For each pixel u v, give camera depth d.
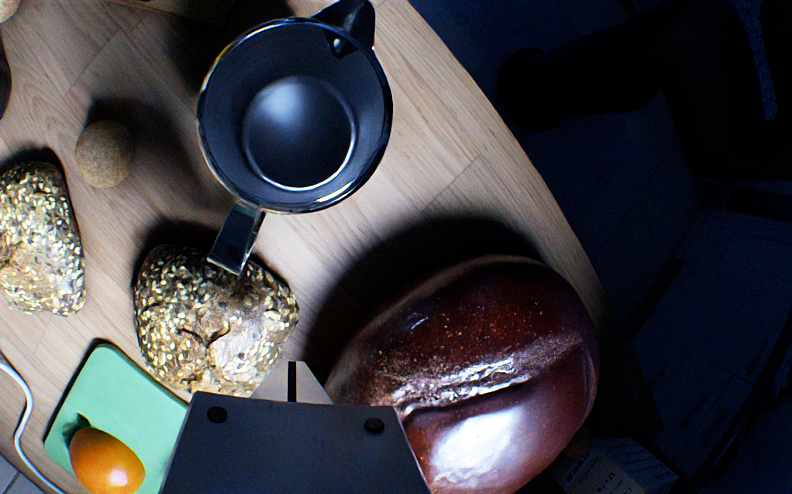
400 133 0.217
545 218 0.264
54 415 0.172
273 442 0.077
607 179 0.526
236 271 0.122
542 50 0.433
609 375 0.342
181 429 0.070
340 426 0.091
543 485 0.361
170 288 0.163
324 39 0.127
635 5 1.175
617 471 0.280
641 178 1.435
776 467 0.755
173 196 0.183
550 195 0.261
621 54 0.248
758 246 1.216
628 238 1.479
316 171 0.206
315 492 0.065
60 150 0.150
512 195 0.250
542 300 0.195
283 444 0.078
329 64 0.159
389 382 0.175
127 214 0.175
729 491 0.879
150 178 0.176
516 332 0.183
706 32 0.164
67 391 0.175
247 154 0.191
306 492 0.064
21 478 0.153
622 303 1.565
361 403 0.177
